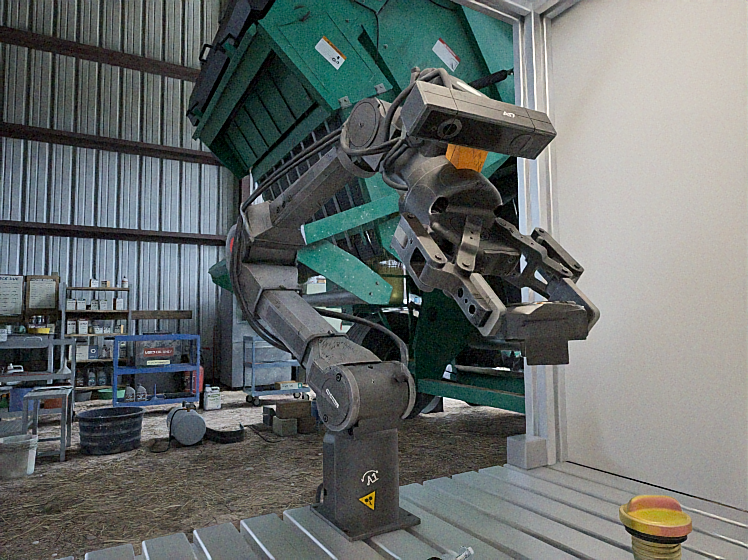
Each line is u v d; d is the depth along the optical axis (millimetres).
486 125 372
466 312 314
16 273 7225
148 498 2937
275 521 501
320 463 3615
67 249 7553
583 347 683
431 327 4961
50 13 7657
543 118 403
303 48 2614
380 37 2932
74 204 7639
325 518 495
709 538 450
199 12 8763
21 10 7477
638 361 616
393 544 446
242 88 3106
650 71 612
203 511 2721
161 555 430
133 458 3814
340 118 2848
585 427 677
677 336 576
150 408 6053
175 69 8330
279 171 566
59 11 7718
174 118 8430
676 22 587
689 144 571
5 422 3988
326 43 2681
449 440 4255
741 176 525
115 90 8021
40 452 3691
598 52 675
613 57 656
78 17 7866
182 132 8490
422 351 4889
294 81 2897
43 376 5036
